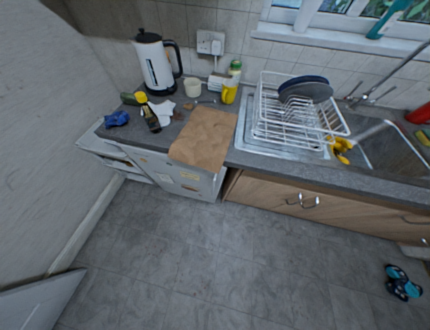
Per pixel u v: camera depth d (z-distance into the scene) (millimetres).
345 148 743
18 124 595
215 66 696
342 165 482
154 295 899
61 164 789
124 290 905
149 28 657
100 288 904
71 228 929
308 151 519
